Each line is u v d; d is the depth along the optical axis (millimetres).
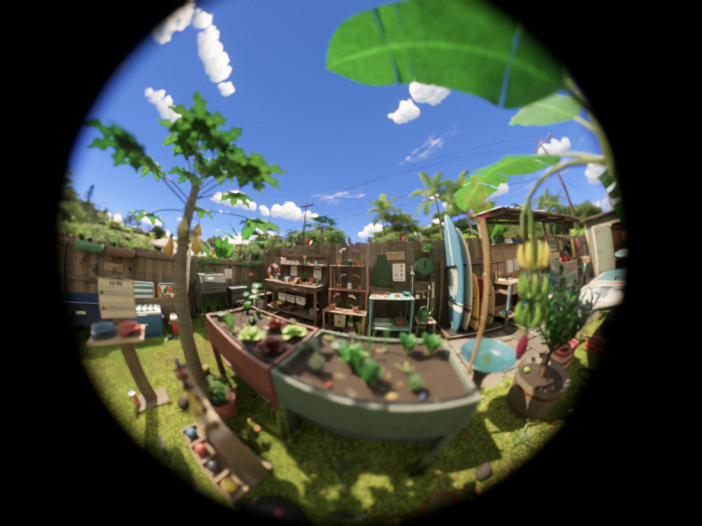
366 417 248
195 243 582
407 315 2136
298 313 2395
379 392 356
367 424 234
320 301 2814
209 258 2055
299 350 653
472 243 1914
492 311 1178
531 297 198
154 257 862
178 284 459
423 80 269
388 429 197
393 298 1884
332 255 2888
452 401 184
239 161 562
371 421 235
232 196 1121
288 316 2665
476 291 1377
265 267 3552
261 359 507
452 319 1583
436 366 437
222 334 600
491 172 557
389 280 2379
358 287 2363
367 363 447
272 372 418
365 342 826
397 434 172
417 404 237
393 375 457
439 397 233
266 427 216
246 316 1050
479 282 1481
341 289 2430
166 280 1063
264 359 531
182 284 487
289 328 882
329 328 2256
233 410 290
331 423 275
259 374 443
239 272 2811
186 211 538
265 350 558
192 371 312
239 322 894
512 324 887
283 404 367
